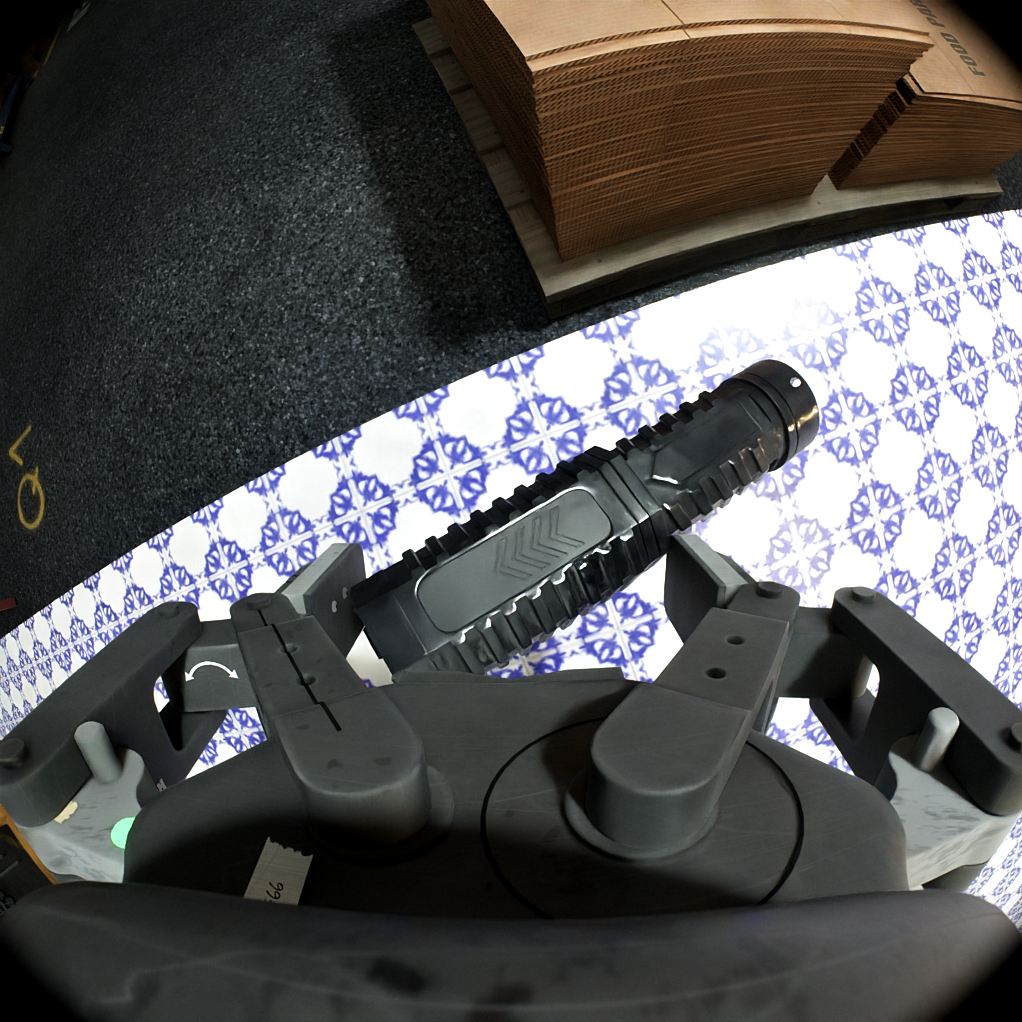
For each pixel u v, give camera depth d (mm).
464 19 433
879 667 64
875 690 227
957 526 212
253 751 51
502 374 243
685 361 230
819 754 235
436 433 251
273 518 268
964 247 193
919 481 215
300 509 265
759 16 265
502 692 64
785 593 86
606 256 775
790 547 230
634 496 120
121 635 72
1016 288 187
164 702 298
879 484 219
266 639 66
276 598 91
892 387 213
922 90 345
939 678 52
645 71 341
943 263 198
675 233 754
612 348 235
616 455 124
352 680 57
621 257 772
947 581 215
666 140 478
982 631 212
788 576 231
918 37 234
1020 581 204
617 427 238
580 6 291
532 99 371
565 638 250
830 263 212
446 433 250
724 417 131
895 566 221
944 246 196
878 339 212
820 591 229
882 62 300
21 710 349
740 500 232
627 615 245
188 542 280
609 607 246
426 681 69
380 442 255
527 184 735
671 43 295
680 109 411
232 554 275
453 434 249
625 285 891
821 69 332
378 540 260
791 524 229
